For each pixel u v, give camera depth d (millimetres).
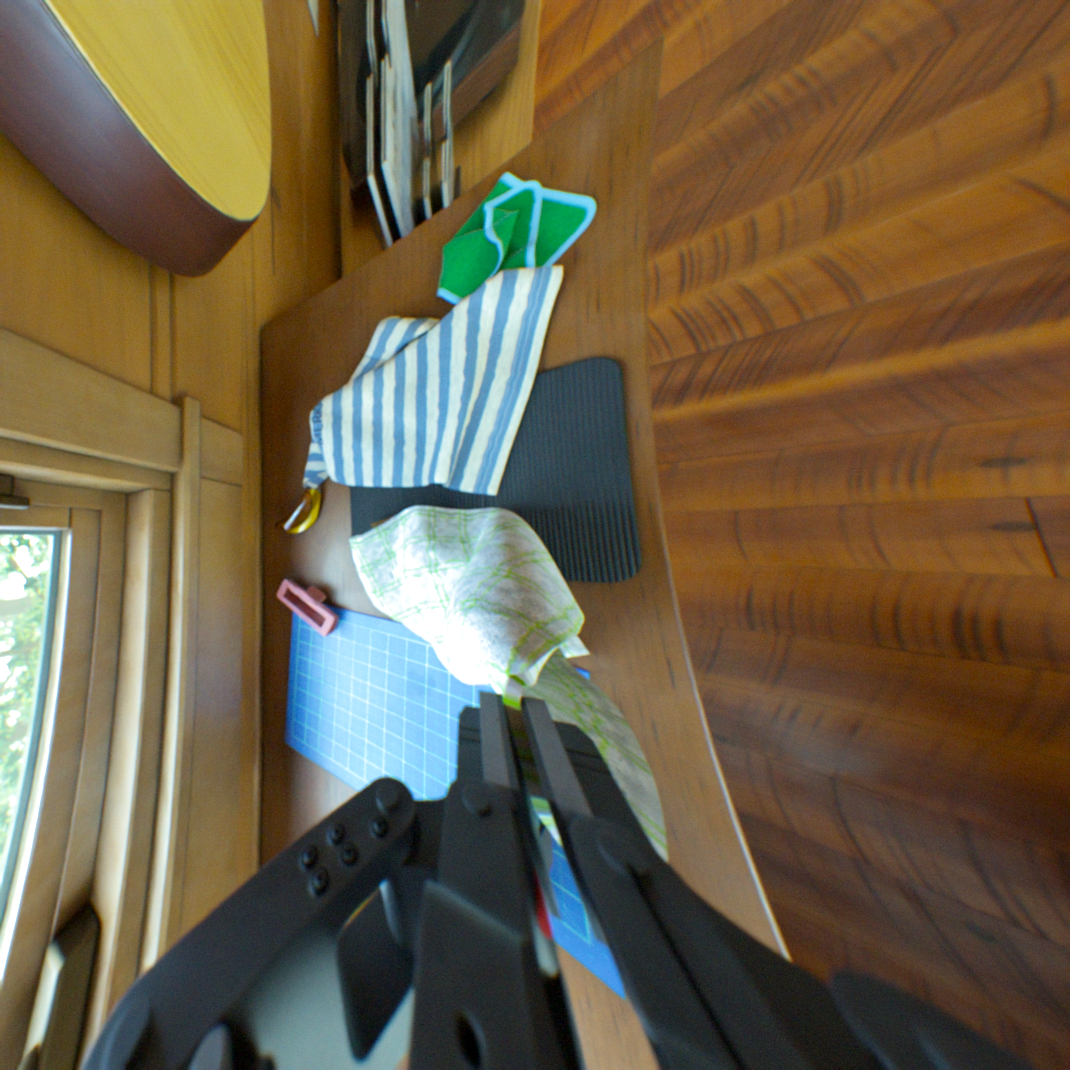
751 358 833
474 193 357
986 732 698
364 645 392
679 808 249
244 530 489
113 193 257
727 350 852
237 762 428
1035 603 685
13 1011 322
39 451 278
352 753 393
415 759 348
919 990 737
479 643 121
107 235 347
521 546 201
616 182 292
